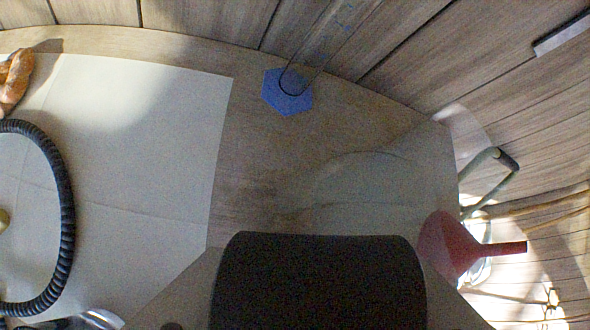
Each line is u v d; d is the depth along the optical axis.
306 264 0.052
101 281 0.136
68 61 0.159
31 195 0.121
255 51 0.249
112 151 0.168
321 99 0.266
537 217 0.893
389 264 0.050
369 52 0.241
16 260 0.095
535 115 0.264
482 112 0.307
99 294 0.132
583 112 0.182
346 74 0.285
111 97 0.176
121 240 0.154
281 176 0.223
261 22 0.212
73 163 0.149
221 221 0.192
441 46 0.205
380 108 0.303
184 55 0.215
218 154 0.205
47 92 0.144
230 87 0.226
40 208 0.124
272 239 0.062
